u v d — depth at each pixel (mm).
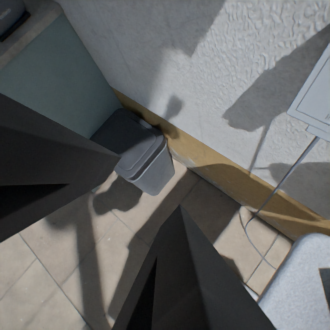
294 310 298
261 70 386
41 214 53
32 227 1404
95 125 1107
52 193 50
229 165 848
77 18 703
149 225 1256
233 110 539
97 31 683
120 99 1116
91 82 958
